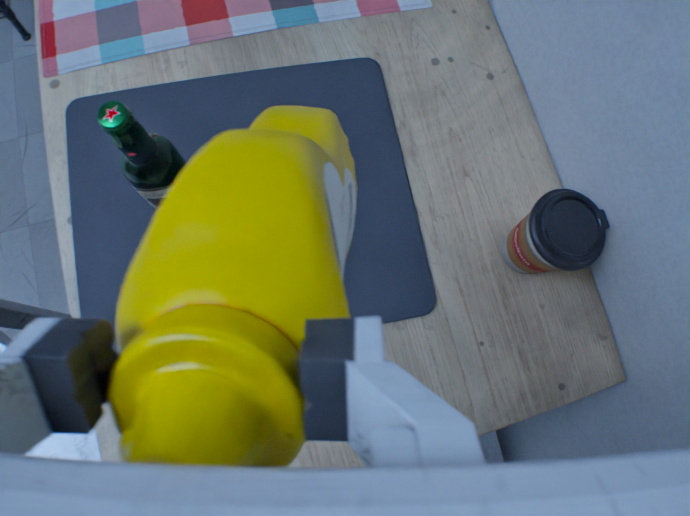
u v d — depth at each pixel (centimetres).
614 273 58.6
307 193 11.4
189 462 7.3
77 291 54.2
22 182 143.7
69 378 8.3
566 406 77.2
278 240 10.7
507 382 58.1
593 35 51.3
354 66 63.7
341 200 16.5
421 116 63.9
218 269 10.2
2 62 150.6
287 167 11.6
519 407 57.7
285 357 9.4
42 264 139.6
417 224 60.3
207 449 7.7
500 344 59.0
